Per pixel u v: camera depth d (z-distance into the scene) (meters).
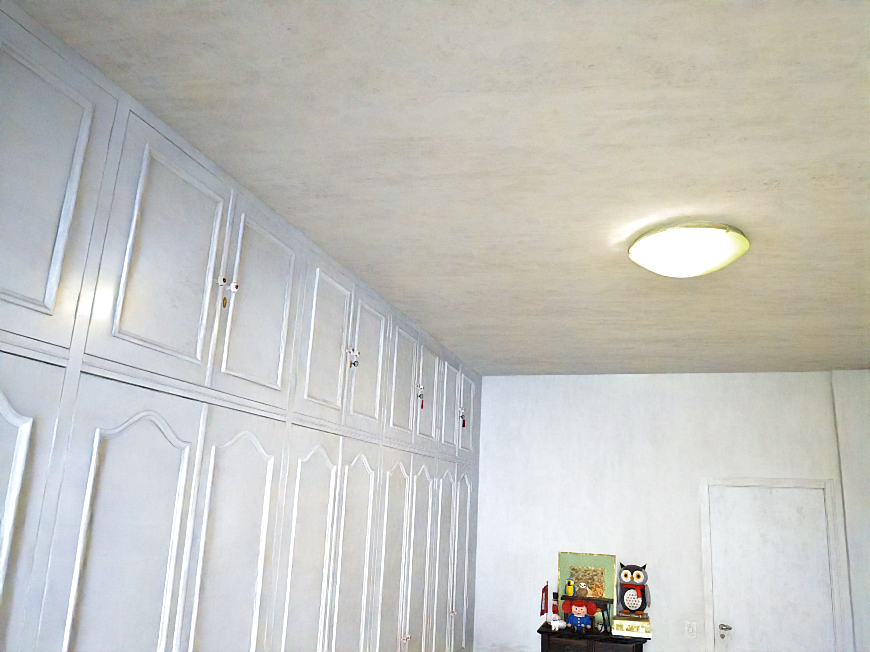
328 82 1.735
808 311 3.485
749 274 2.986
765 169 2.061
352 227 2.679
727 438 5.016
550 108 1.804
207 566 2.080
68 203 1.599
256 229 2.408
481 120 1.879
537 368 5.299
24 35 1.491
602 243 2.719
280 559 2.500
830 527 4.647
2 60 1.436
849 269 2.859
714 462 5.000
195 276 2.076
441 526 4.470
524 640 5.078
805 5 1.375
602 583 4.977
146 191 1.874
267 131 1.987
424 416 4.198
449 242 2.789
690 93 1.703
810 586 4.604
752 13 1.409
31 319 1.498
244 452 2.300
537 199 2.354
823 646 4.487
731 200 2.282
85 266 1.656
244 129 1.980
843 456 4.696
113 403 1.732
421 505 4.088
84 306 1.649
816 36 1.464
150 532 1.844
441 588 4.426
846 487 4.640
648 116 1.816
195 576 2.022
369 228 2.681
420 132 1.957
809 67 1.571
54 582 1.529
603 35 1.508
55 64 1.575
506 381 5.645
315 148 2.075
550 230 2.616
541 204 2.392
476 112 1.841
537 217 2.503
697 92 1.697
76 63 1.638
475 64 1.635
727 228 2.446
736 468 4.944
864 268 2.838
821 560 4.625
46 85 1.550
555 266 3.010
